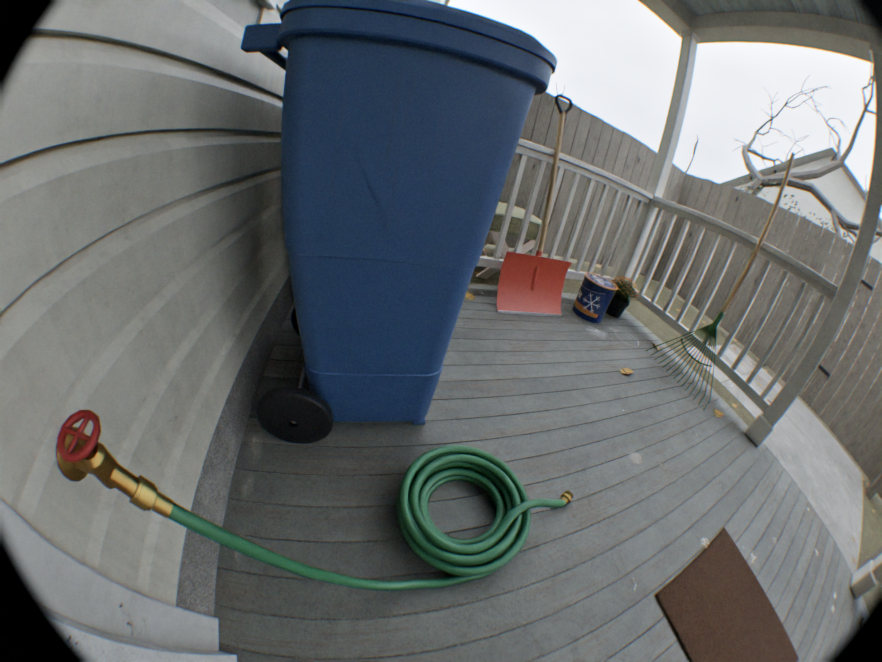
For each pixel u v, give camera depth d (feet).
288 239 1.472
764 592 0.941
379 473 2.159
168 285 1.066
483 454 2.298
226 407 1.763
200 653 0.372
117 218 0.597
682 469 2.603
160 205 0.874
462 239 1.704
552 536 1.895
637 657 0.886
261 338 2.654
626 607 1.296
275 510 1.607
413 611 1.262
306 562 1.364
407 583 1.360
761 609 0.787
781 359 5.444
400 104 1.193
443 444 2.570
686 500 2.220
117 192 0.563
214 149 1.251
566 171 7.962
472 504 2.083
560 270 5.364
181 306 1.181
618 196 5.475
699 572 1.427
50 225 0.258
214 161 1.291
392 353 2.093
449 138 1.349
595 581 1.533
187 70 0.727
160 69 0.536
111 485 0.373
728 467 2.615
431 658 0.985
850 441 2.485
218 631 0.675
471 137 1.368
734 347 6.739
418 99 1.198
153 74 0.506
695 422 3.403
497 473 2.163
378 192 1.429
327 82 1.038
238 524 1.392
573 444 2.827
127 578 0.316
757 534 1.625
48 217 0.242
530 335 4.666
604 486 2.378
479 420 2.917
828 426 3.395
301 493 1.802
